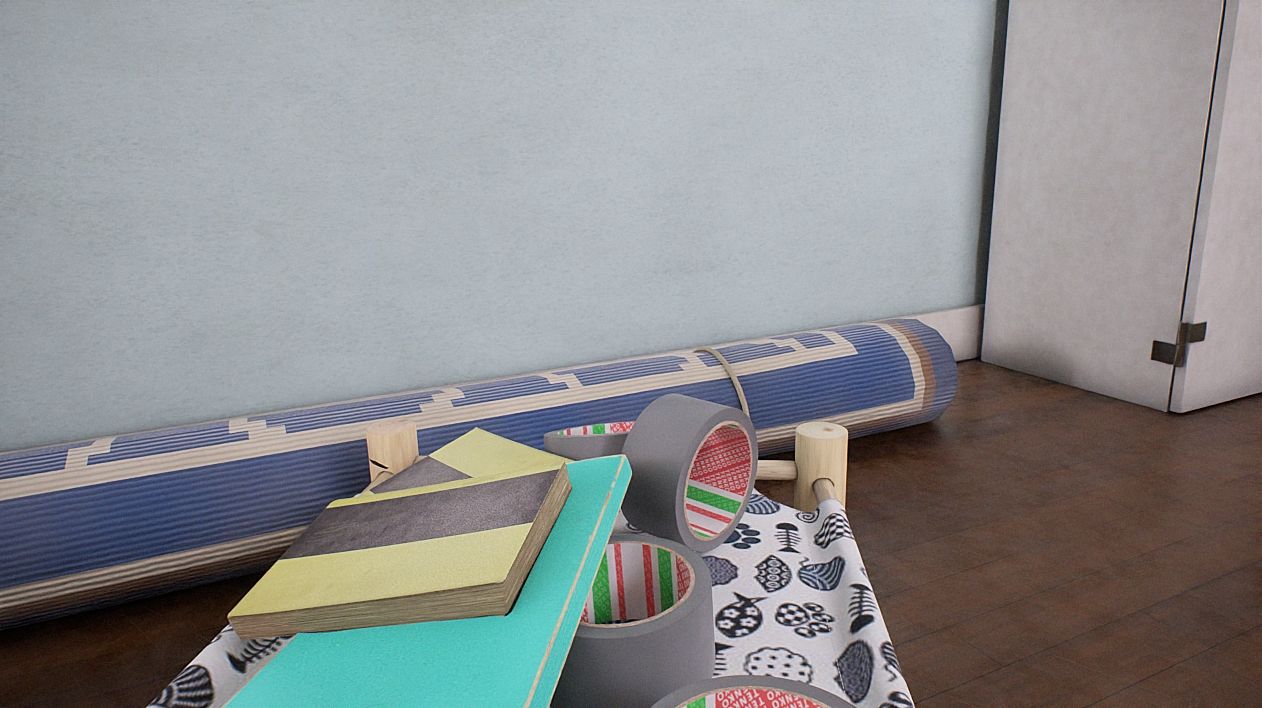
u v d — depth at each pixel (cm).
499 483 47.4
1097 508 86.1
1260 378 119.9
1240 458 97.9
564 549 42.3
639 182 109.9
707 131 112.8
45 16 78.9
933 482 93.6
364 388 99.5
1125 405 117.6
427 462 64.0
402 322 99.9
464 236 101.0
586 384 90.0
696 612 40.2
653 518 53.5
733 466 59.2
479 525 43.5
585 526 43.8
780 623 48.2
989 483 92.9
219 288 90.3
